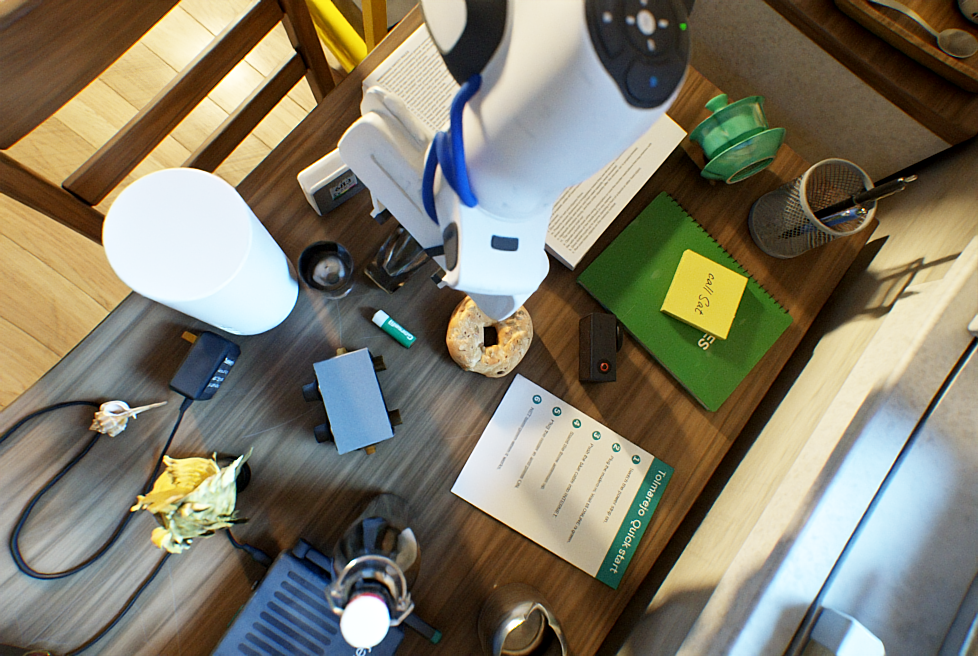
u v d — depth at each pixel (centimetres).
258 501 56.4
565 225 62.1
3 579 52.8
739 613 43.2
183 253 40.6
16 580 52.9
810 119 79.8
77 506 54.1
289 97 140.5
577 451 61.5
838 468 45.4
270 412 57.8
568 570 59.7
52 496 54.0
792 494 51.4
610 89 26.8
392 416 55.2
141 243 40.3
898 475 45.8
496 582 58.5
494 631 50.9
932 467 46.3
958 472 46.5
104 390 55.9
